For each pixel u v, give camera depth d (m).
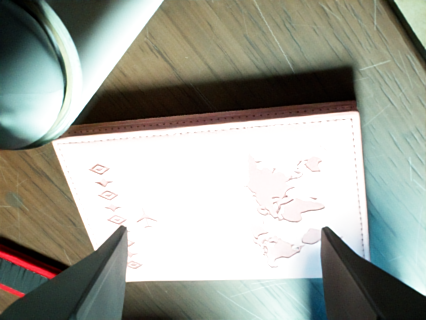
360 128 0.271
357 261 0.194
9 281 0.365
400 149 0.273
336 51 0.253
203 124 0.272
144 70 0.274
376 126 0.269
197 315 0.360
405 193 0.285
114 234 0.218
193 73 0.271
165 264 0.323
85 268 0.189
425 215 0.290
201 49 0.263
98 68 0.168
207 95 0.276
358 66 0.254
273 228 0.295
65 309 0.163
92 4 0.164
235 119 0.276
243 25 0.254
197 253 0.314
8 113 0.147
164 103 0.282
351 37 0.248
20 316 0.159
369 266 0.191
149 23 0.261
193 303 0.355
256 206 0.290
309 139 0.264
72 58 0.153
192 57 0.266
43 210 0.335
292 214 0.289
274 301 0.341
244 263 0.312
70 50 0.152
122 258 0.217
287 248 0.301
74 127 0.296
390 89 0.258
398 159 0.276
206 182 0.287
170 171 0.288
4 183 0.329
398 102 0.260
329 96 0.265
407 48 0.246
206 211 0.297
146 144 0.282
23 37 0.143
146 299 0.360
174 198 0.296
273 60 0.260
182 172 0.287
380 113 0.265
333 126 0.259
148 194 0.298
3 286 0.369
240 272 0.317
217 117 0.277
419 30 1.025
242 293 0.343
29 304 0.165
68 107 0.162
